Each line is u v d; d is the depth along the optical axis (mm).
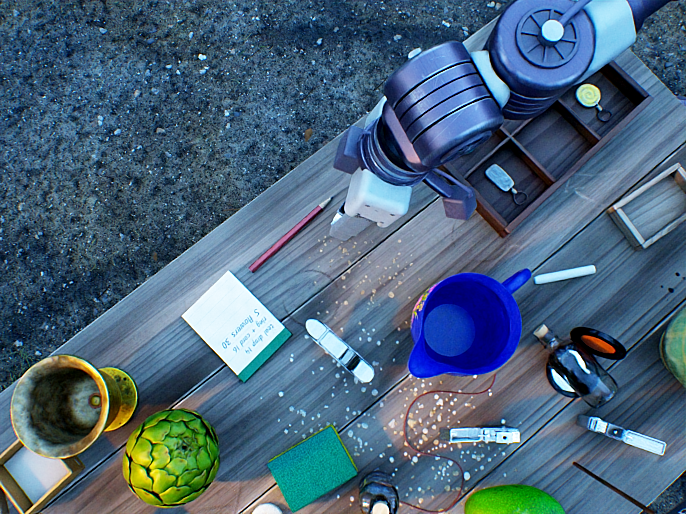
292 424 618
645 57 1521
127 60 1544
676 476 599
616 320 634
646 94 658
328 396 623
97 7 1580
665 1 404
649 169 668
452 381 624
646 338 630
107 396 520
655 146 674
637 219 652
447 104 387
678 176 652
